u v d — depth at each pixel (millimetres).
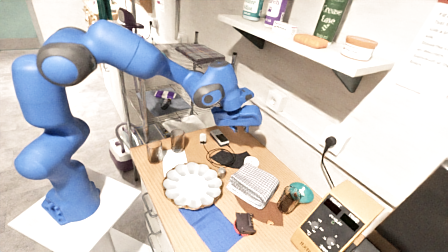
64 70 485
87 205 852
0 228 1401
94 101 2755
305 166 1002
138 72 598
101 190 977
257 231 782
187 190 870
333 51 624
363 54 562
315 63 843
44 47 473
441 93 565
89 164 1927
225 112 856
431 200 370
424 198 380
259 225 803
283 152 1098
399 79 633
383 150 714
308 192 948
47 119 597
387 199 714
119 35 542
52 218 846
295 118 986
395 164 694
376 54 668
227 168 1016
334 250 628
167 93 1360
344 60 555
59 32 531
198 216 796
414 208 417
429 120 599
